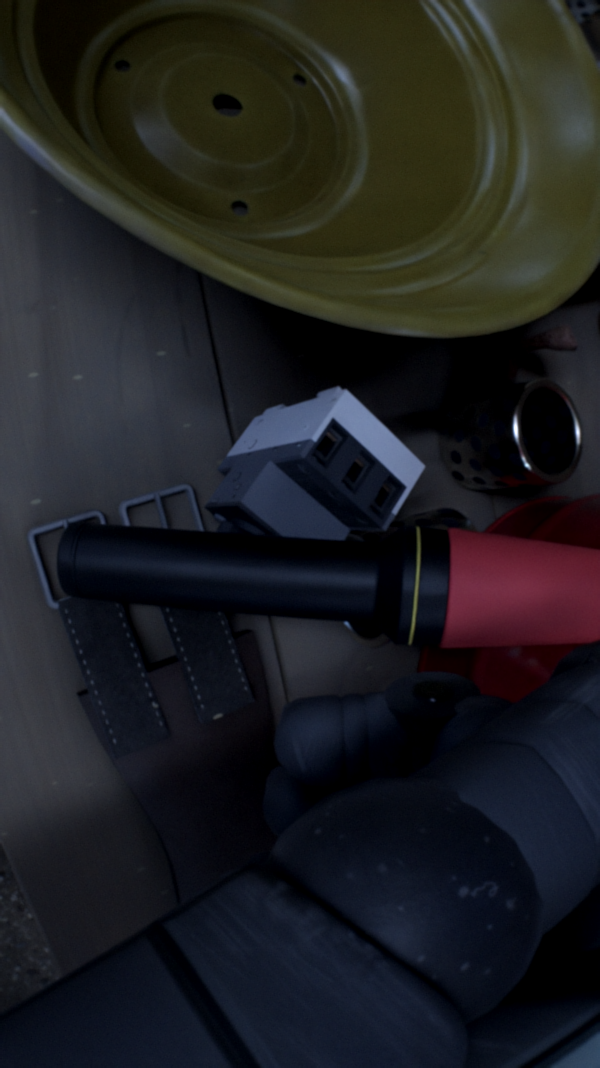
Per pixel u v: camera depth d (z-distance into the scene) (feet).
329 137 1.141
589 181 0.913
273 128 1.061
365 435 0.849
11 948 3.375
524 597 0.759
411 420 1.227
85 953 0.925
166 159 0.993
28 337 0.921
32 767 0.910
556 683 0.196
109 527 0.868
